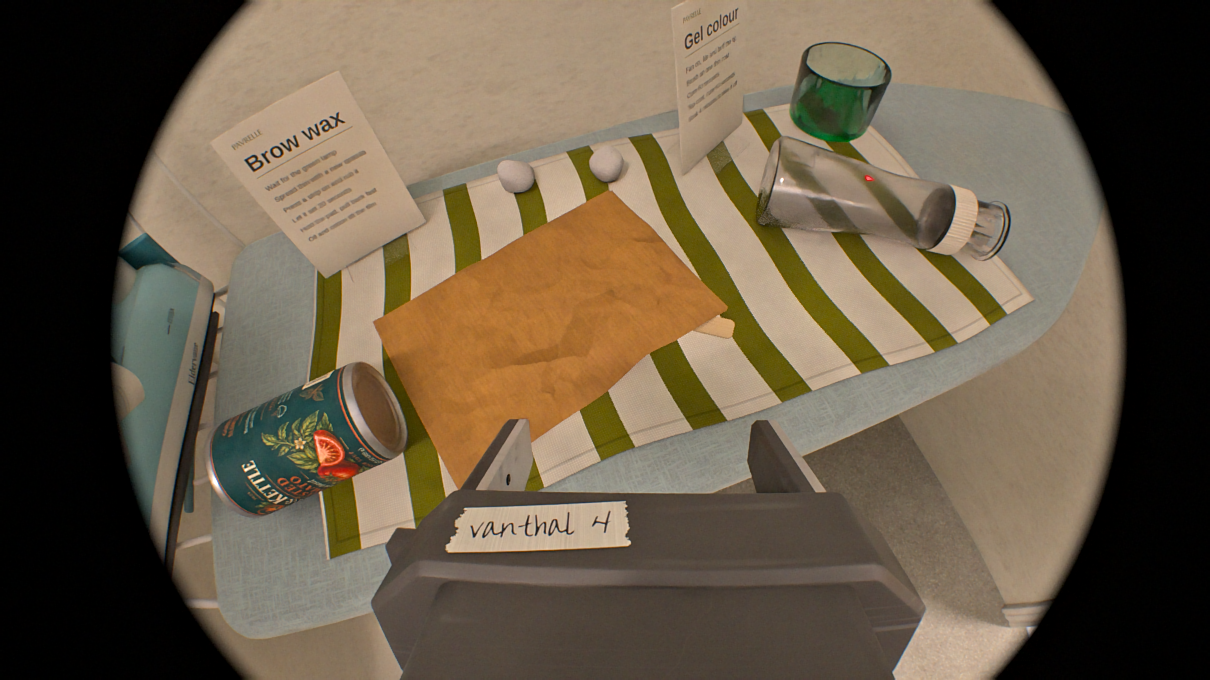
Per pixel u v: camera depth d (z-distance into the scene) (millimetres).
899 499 1058
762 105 449
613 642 69
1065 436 684
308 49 352
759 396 294
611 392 302
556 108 501
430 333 331
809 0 475
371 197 340
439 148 491
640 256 348
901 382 294
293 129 276
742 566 80
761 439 149
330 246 345
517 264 357
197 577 436
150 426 277
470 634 70
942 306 320
